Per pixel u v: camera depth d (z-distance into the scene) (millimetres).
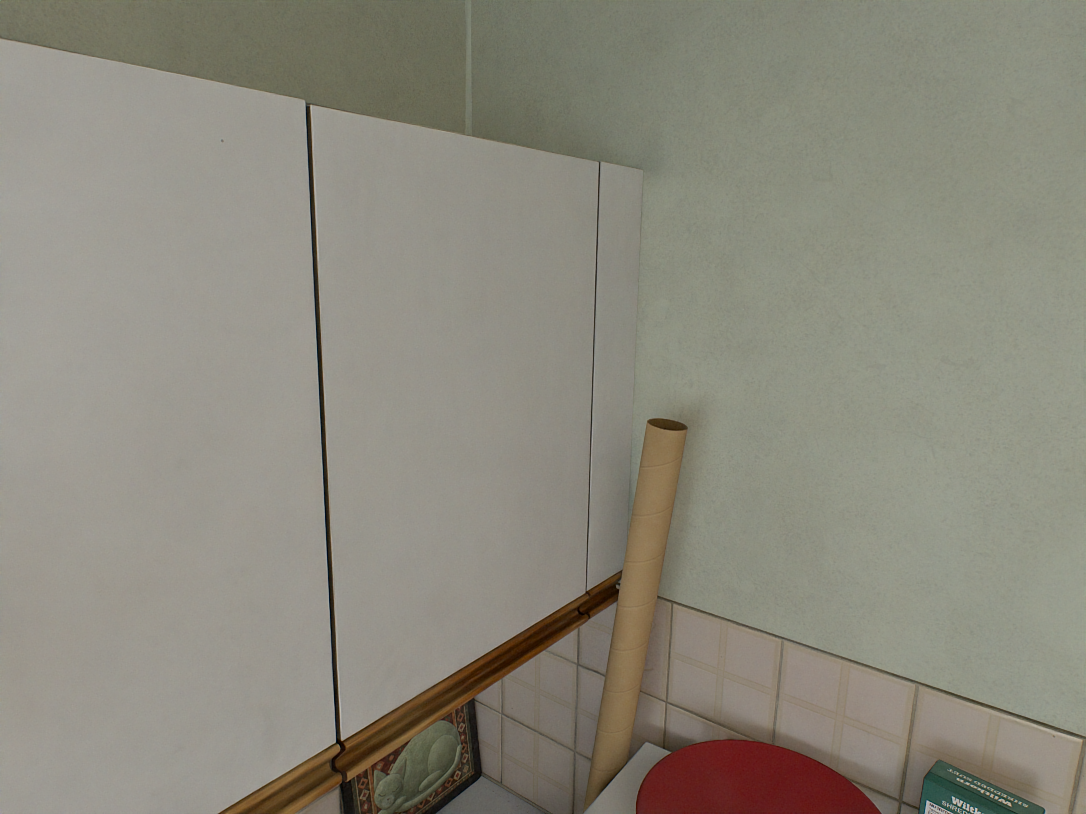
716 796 871
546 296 819
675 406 969
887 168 769
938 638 812
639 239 958
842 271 813
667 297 950
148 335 484
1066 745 745
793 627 916
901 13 738
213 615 551
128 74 452
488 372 759
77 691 481
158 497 505
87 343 456
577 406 899
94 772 497
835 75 785
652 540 870
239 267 528
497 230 739
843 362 828
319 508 614
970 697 801
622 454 1004
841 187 800
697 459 961
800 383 862
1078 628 729
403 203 639
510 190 746
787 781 879
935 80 730
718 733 1000
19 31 655
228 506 548
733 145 866
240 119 512
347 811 1080
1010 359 728
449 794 1248
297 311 571
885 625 845
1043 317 706
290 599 604
